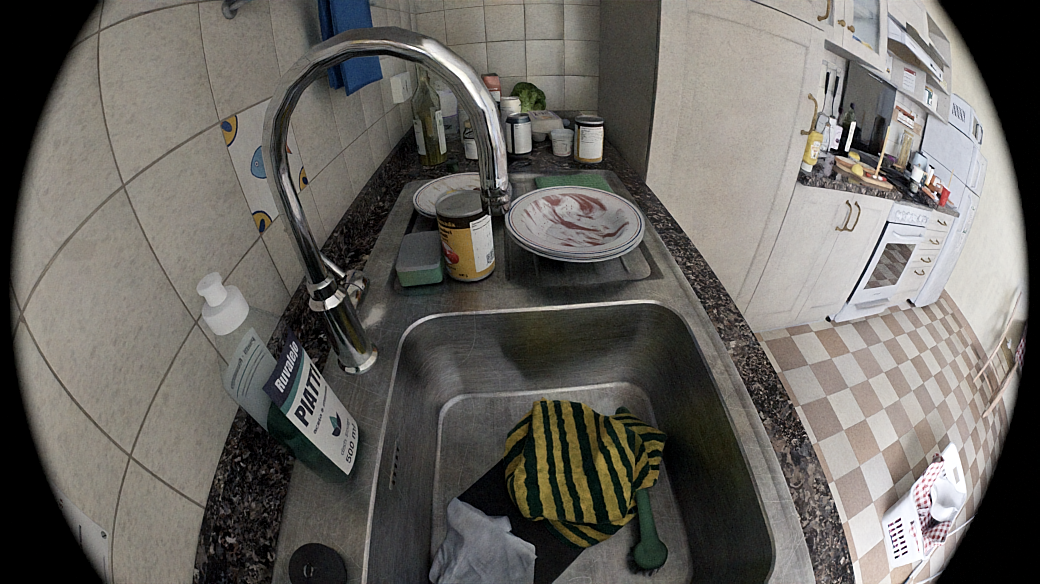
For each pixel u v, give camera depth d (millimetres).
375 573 229
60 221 76
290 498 258
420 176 829
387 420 341
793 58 666
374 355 394
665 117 820
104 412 112
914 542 385
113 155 125
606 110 1214
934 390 990
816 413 1143
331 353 404
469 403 545
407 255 508
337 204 570
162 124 176
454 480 445
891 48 766
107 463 98
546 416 487
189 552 148
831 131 1130
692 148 878
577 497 366
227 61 244
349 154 612
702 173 929
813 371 1313
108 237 133
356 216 614
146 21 104
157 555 108
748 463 274
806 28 591
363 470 292
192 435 209
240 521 221
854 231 1072
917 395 1022
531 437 446
